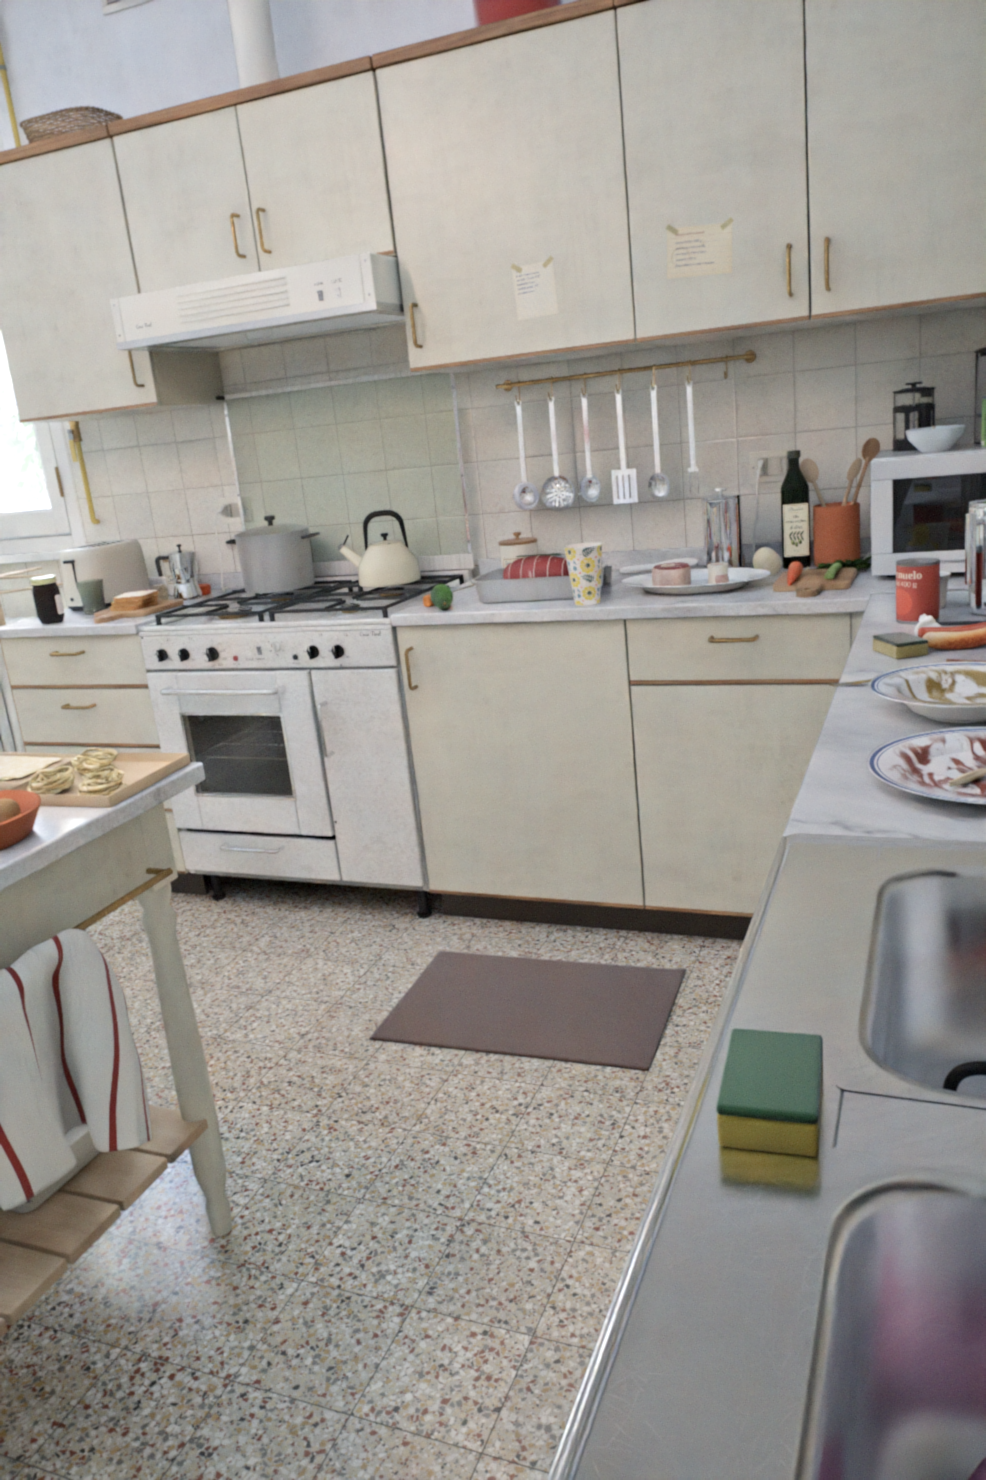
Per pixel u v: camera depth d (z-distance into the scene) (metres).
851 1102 0.674
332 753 2.916
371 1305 1.709
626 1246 1.773
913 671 1.504
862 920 0.899
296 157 2.763
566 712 2.649
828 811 1.140
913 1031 1.004
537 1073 2.267
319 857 3.049
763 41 2.307
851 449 2.786
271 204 2.824
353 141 2.696
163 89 3.198
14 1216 1.634
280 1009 2.635
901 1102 0.669
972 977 0.993
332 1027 2.529
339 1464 1.449
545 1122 2.106
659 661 2.523
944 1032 1.008
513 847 2.817
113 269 3.055
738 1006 0.794
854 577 2.526
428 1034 2.446
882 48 2.232
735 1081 0.659
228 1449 1.489
